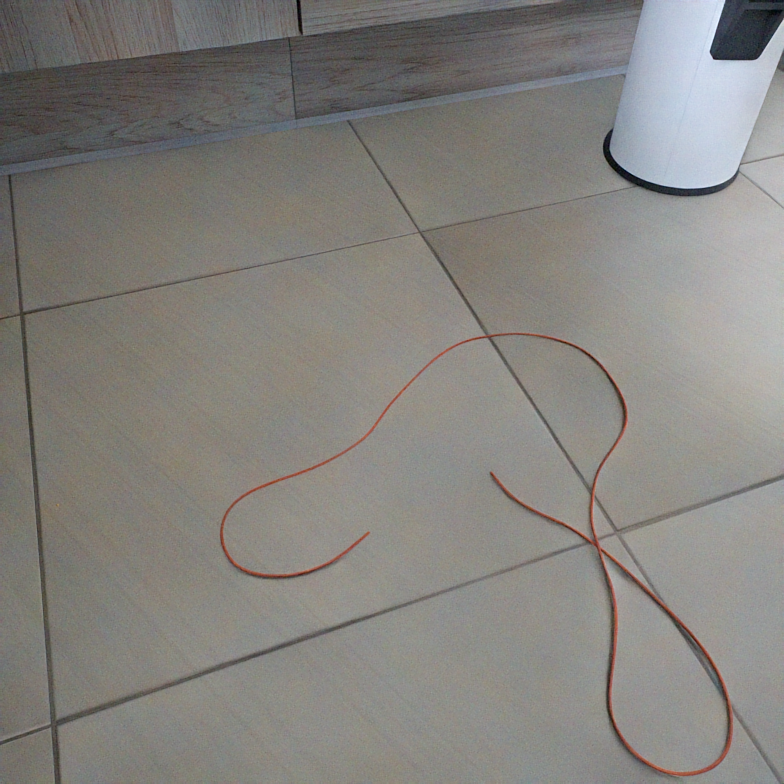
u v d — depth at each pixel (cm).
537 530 66.5
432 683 57.3
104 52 89.0
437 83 114.1
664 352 81.6
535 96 118.8
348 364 79.4
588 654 59.1
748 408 76.6
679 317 85.4
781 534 67.0
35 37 85.6
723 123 94.5
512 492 69.1
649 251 93.3
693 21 87.2
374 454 71.6
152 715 55.3
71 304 84.7
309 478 69.6
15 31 84.5
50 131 99.3
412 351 80.9
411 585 62.7
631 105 98.8
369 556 64.4
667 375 79.4
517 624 60.6
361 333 82.5
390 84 111.5
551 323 84.3
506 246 93.4
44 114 97.6
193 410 74.7
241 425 73.6
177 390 76.4
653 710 56.4
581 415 75.4
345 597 61.8
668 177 100.1
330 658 58.4
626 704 56.7
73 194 98.4
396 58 109.1
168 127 104.3
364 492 68.7
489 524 66.7
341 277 88.7
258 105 106.6
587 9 114.6
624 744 54.6
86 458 70.5
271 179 101.8
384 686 57.1
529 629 60.4
